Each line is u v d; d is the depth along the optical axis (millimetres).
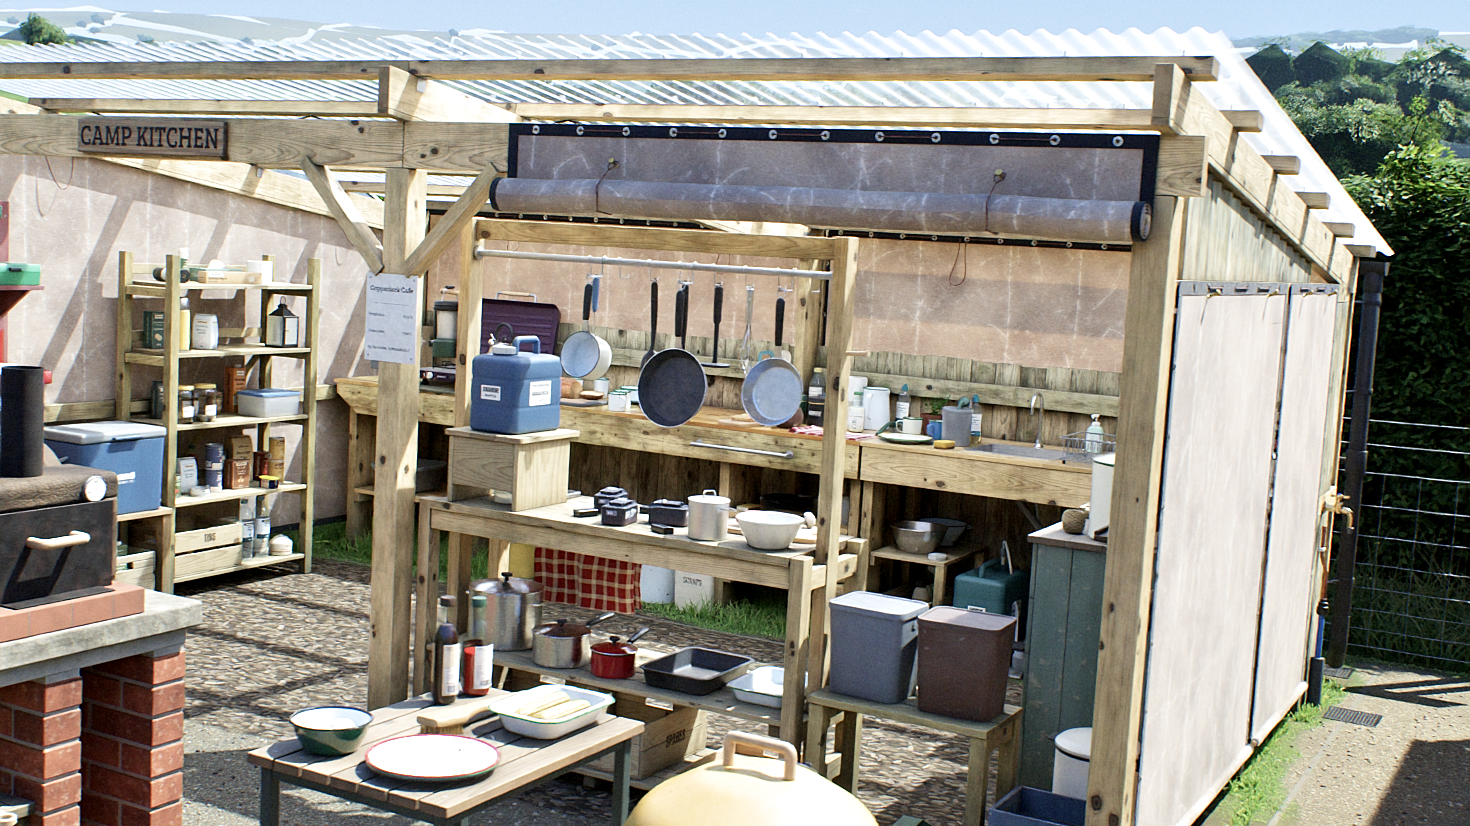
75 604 3575
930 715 4511
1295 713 6364
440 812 2726
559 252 8530
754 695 4824
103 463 6707
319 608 7227
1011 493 6662
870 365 7660
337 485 8620
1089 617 4814
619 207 4636
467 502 5245
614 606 5505
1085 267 7160
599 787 5103
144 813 3868
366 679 6154
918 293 7555
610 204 4645
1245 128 4431
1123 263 7076
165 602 3856
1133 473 4044
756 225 7140
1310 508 6105
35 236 6853
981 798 4414
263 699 5827
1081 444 6660
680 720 5143
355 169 7502
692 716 5209
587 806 4928
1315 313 5791
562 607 7509
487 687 3371
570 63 4806
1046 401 7206
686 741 5190
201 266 7559
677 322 4892
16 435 3572
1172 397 4105
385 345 5201
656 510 5023
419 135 5083
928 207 4163
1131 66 3995
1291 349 5451
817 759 4651
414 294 5130
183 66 5585
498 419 5160
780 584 4659
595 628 7146
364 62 5192
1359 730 6222
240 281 7462
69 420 7036
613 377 8373
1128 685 4085
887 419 7457
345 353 8568
